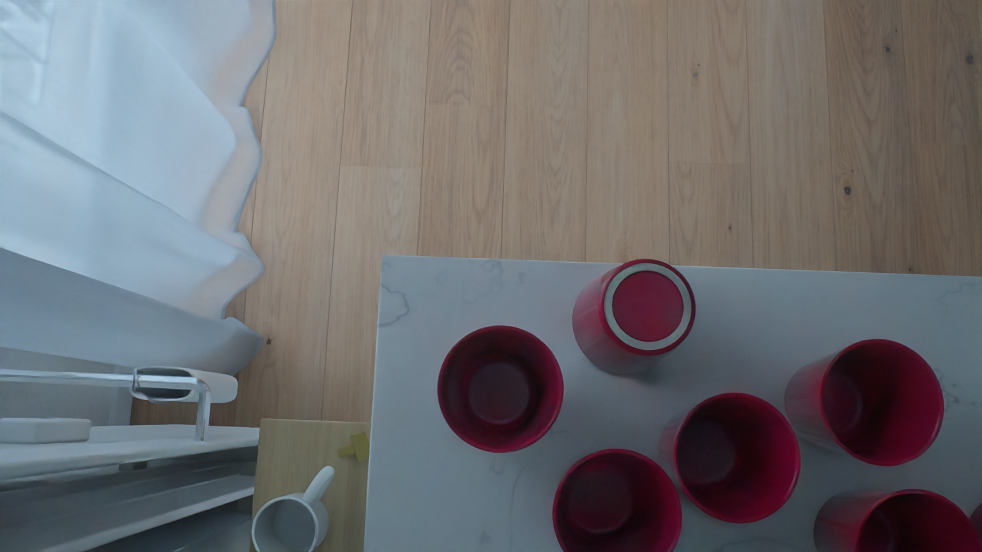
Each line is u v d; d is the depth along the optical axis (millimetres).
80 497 843
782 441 535
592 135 1794
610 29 1843
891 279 637
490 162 1782
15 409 1284
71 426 752
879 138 1792
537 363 573
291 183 1774
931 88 1815
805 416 564
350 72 1823
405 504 605
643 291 544
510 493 606
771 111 1805
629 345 535
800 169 1779
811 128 1797
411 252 1744
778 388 620
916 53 1831
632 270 544
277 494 782
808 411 554
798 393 578
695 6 1853
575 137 1793
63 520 680
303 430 793
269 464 787
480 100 1810
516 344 567
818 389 532
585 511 596
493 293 635
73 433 756
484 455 611
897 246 1745
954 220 1756
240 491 984
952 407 617
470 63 1827
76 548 587
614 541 584
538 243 1748
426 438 614
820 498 605
